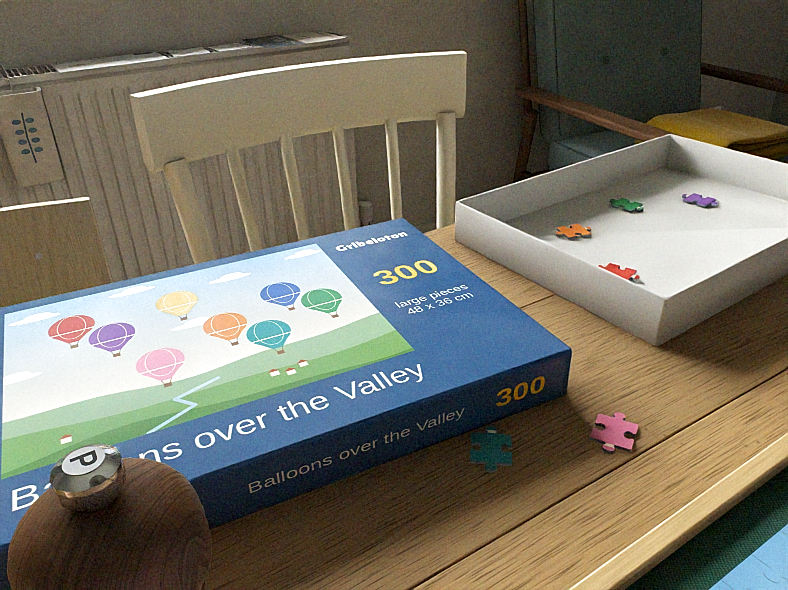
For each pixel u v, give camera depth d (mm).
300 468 353
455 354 411
